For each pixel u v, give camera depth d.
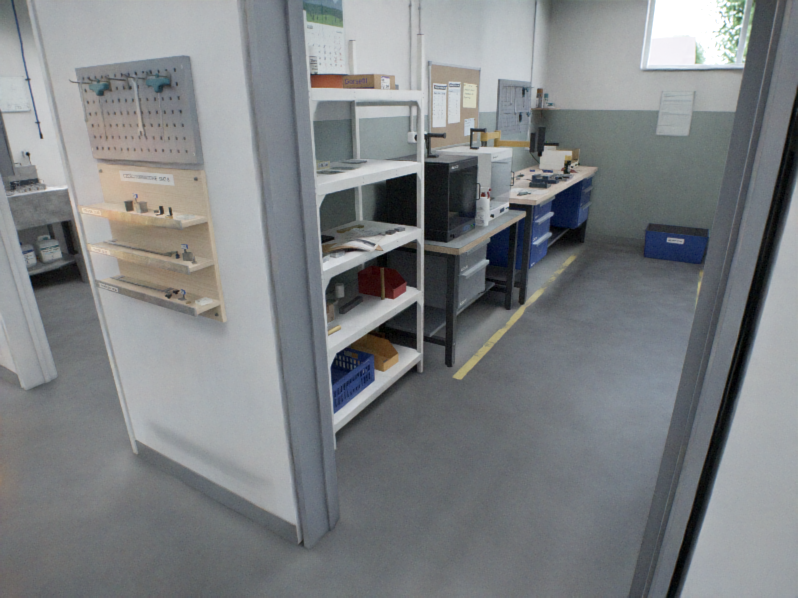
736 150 0.986
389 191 3.073
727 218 1.031
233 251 1.574
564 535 1.955
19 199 4.349
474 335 3.658
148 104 1.523
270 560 1.862
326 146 2.687
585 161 5.803
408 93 2.456
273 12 1.295
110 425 2.663
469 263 3.139
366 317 2.601
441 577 1.788
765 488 0.979
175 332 1.898
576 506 2.096
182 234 1.652
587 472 2.290
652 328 3.729
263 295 1.567
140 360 2.111
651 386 2.971
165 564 1.842
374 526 2.014
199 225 1.592
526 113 5.269
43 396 2.933
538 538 1.944
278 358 1.648
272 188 1.410
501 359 3.314
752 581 1.052
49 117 4.965
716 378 0.963
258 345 1.660
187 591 1.737
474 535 1.964
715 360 0.954
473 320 3.908
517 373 3.141
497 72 4.482
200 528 2.006
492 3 4.139
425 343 3.547
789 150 0.931
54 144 5.054
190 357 1.899
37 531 1.980
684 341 3.519
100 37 1.581
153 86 1.417
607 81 5.417
